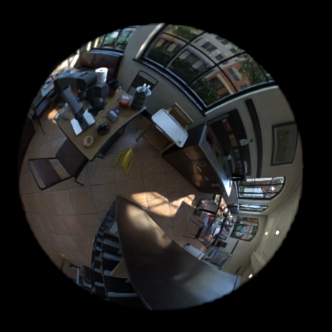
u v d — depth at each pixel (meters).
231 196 2.222
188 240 1.862
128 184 1.241
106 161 1.093
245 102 0.369
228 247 2.051
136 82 0.691
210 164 0.954
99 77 0.290
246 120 0.532
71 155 0.505
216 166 0.924
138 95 0.470
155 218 1.412
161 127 0.761
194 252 1.394
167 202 1.576
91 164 0.964
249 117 0.469
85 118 0.399
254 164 0.849
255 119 0.405
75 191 0.774
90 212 0.857
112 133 0.539
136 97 0.493
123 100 0.511
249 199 1.732
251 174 1.033
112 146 1.152
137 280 0.065
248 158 0.867
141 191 1.338
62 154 0.434
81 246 0.532
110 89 0.398
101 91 0.166
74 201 0.734
